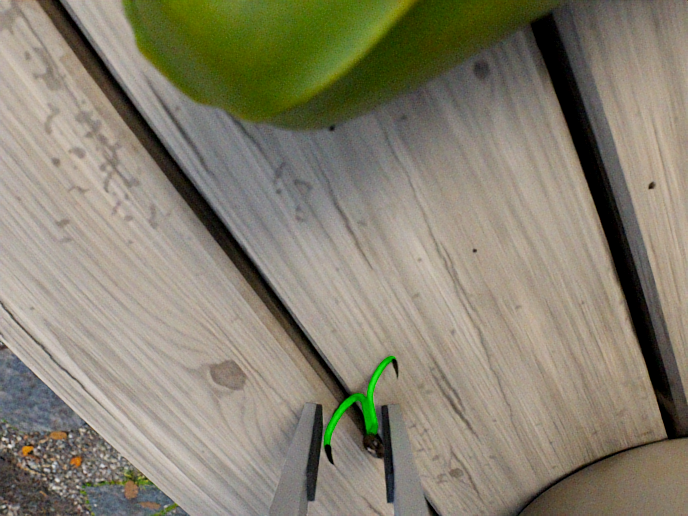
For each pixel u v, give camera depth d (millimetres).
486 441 166
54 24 112
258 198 127
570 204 122
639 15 100
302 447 134
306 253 134
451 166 119
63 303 148
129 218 132
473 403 158
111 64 113
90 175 127
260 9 54
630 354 144
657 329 142
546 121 113
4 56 113
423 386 156
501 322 141
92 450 1471
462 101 112
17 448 1502
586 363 147
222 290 142
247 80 63
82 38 120
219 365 157
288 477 122
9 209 133
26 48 111
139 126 128
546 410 157
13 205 133
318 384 161
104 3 106
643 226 124
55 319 152
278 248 134
